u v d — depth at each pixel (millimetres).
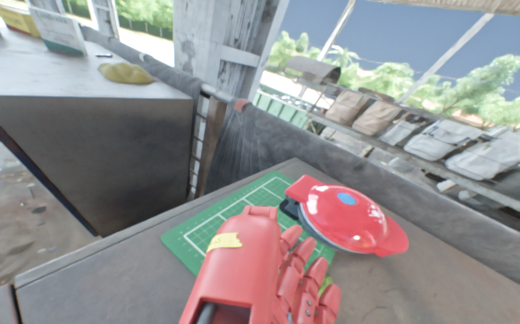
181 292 155
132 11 32046
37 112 388
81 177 567
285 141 474
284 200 284
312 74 5828
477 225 297
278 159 514
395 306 194
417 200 336
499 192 3262
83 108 437
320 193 232
